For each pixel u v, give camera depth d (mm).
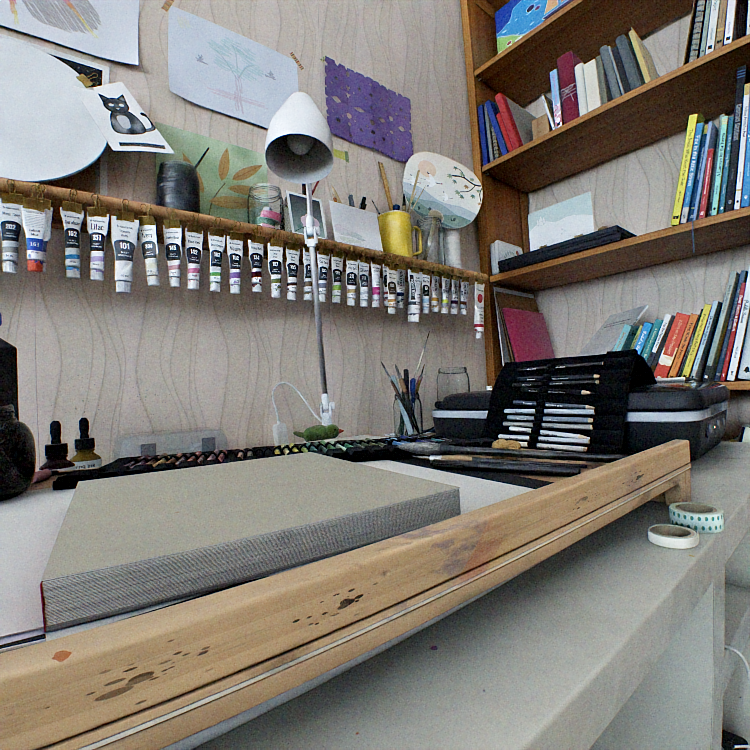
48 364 659
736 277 853
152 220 652
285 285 938
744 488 429
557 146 1207
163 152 724
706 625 422
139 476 349
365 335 1074
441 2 1348
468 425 796
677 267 1168
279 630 136
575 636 200
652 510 383
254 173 897
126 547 179
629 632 200
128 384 733
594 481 270
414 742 143
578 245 1104
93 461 611
